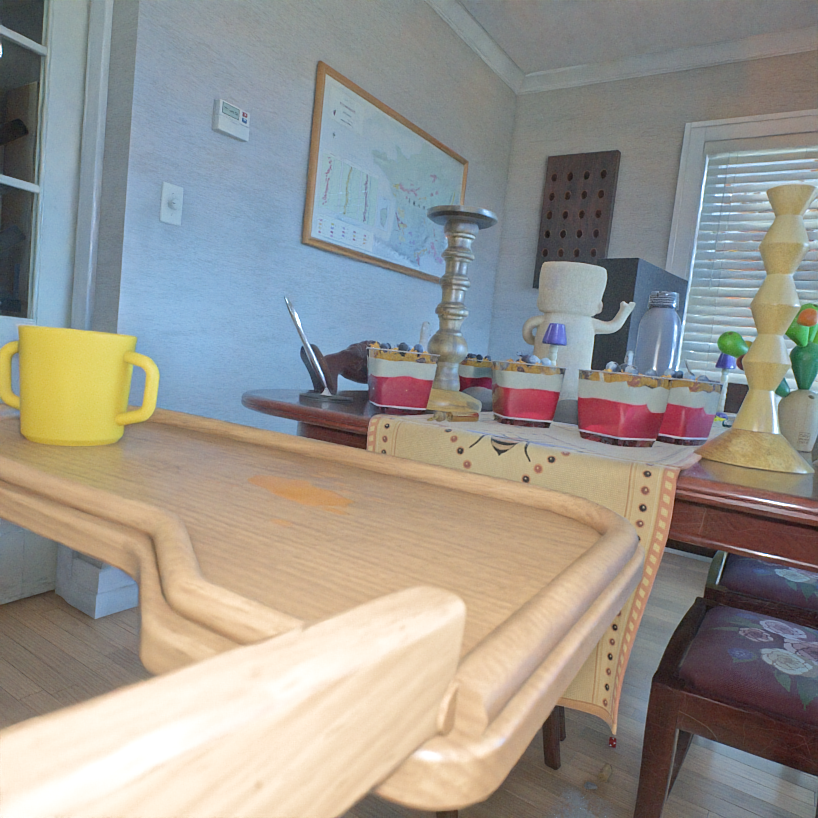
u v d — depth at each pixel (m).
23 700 1.349
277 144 2.102
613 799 1.235
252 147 2.016
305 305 2.319
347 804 0.101
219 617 0.160
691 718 0.816
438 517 0.305
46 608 1.783
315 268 2.336
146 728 0.067
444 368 0.916
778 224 0.666
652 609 2.281
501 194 3.510
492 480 0.364
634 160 3.159
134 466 0.345
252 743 0.078
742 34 2.801
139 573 0.208
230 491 0.312
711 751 1.433
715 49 2.905
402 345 0.824
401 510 0.311
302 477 0.362
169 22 1.721
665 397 0.711
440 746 0.126
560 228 3.305
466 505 0.336
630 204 3.172
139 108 1.683
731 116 2.914
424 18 2.690
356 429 0.735
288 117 2.126
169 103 1.754
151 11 1.675
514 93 3.476
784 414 0.907
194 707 0.073
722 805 1.251
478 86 3.142
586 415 0.731
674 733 0.826
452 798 0.125
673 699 0.825
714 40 2.873
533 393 0.804
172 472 0.340
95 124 1.727
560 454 0.595
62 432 0.376
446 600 0.131
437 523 0.294
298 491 0.327
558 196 3.309
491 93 3.261
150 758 0.065
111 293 1.730
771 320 0.668
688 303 3.043
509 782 1.252
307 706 0.087
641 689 1.684
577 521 0.327
